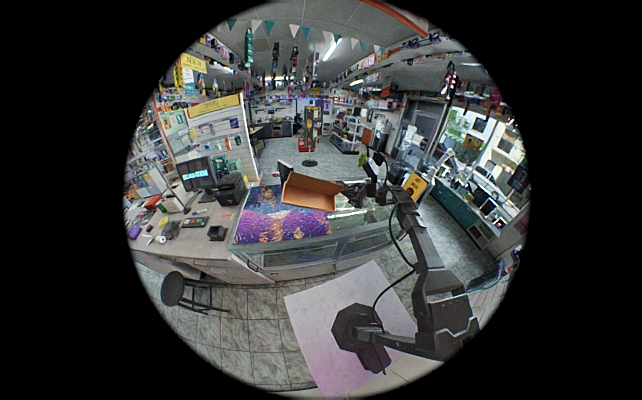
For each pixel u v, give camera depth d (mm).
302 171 2847
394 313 328
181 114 1488
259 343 518
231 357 321
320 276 1142
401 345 92
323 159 3522
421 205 2232
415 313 90
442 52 450
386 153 4784
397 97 3228
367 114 5488
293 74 1601
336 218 1180
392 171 2539
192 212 513
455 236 1560
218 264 465
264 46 1067
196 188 544
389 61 1185
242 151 1750
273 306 830
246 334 549
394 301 370
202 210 546
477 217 1339
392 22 431
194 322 414
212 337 394
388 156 4613
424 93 2213
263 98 4171
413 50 676
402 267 1221
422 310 83
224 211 592
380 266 1249
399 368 267
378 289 420
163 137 1150
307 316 327
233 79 2324
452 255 1264
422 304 88
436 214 2033
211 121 1212
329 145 4787
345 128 3686
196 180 522
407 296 931
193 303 378
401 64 1370
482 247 1177
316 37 986
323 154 3863
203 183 550
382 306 359
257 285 959
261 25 532
